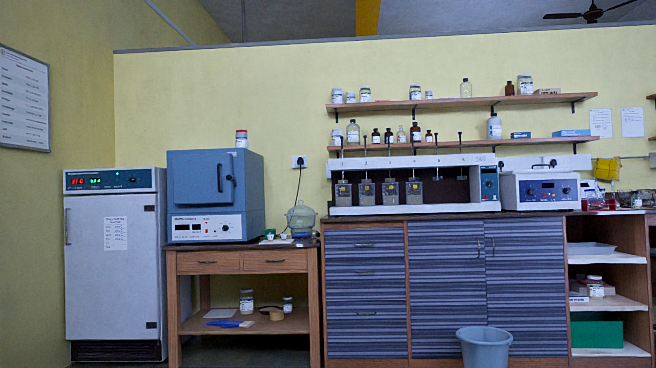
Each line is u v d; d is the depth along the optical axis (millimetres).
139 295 2661
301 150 3263
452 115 3192
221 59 3322
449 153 3187
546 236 2469
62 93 2775
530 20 6242
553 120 3141
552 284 2461
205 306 3203
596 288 2569
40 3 2603
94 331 2676
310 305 2602
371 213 2659
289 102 3278
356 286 2536
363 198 2924
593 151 3117
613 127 3111
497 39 3182
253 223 2845
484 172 2637
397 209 2649
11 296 2317
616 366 2429
